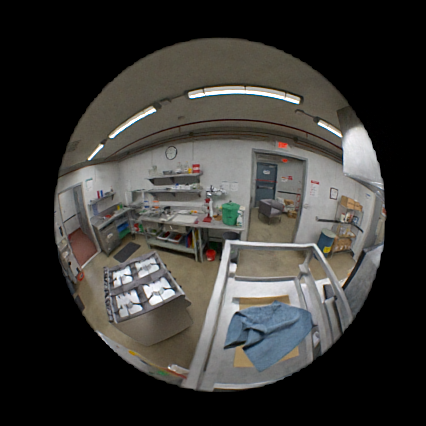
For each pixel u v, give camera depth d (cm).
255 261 254.4
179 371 43.3
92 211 195.0
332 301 25.8
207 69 43.6
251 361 20.2
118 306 57.5
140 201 307.7
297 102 62.5
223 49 19.6
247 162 227.9
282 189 536.8
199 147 232.9
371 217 104.5
